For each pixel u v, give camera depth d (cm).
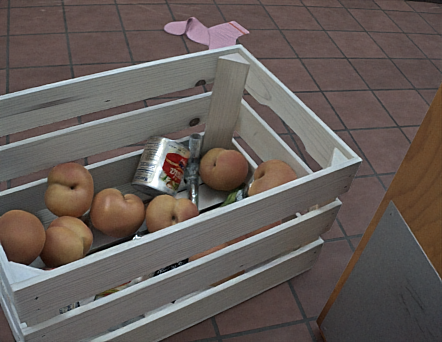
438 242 57.5
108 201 86.2
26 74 122.2
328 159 82.8
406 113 138.6
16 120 77.2
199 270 72.3
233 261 76.2
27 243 74.8
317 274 96.3
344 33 164.1
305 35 158.3
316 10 172.0
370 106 137.6
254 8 164.9
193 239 66.0
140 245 60.4
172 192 92.6
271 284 90.2
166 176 91.5
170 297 72.9
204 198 102.1
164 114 94.7
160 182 91.0
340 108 134.4
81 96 81.4
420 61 161.0
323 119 129.7
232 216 67.5
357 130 129.2
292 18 164.7
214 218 65.4
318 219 83.0
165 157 92.0
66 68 126.3
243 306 88.9
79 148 88.5
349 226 106.1
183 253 66.9
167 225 88.2
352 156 78.2
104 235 91.8
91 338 77.8
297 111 85.7
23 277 55.5
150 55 136.2
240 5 164.7
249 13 161.9
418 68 157.5
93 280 59.7
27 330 59.8
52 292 56.8
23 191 87.4
